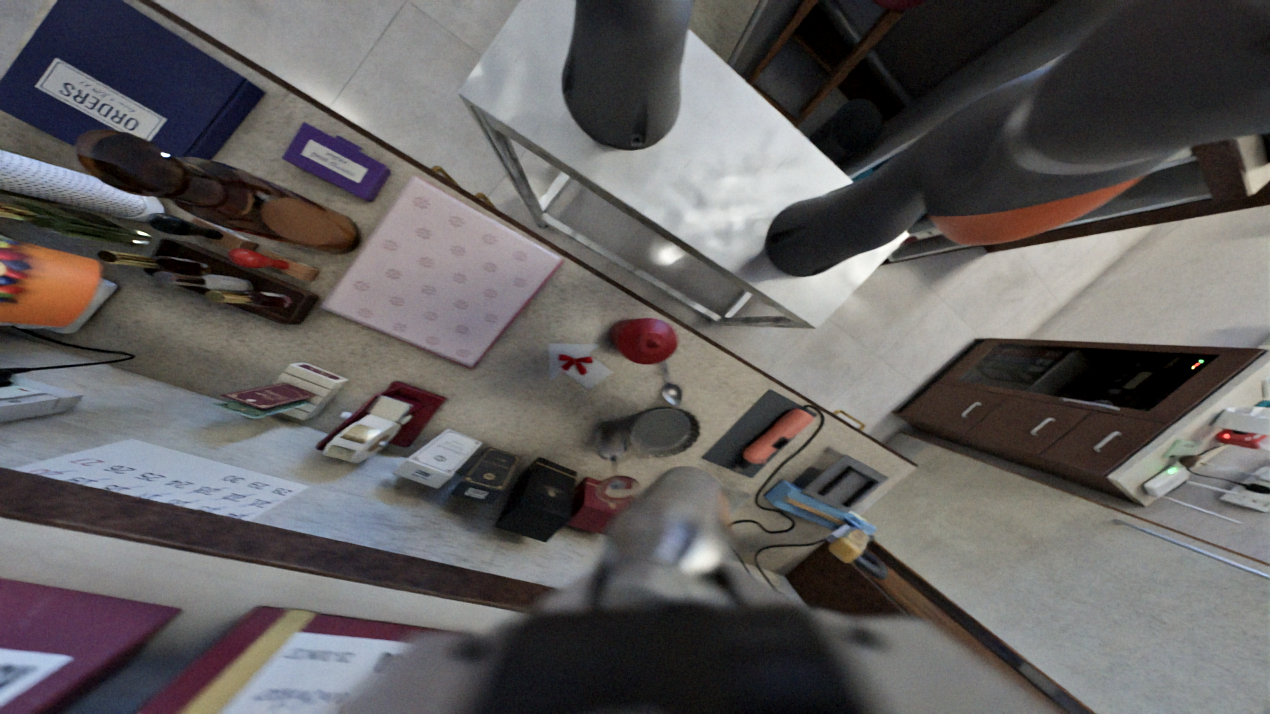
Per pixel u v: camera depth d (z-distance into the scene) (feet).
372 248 1.319
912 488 5.441
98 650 0.483
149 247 1.214
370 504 1.324
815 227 1.865
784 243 2.105
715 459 2.091
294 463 1.323
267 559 0.569
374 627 0.644
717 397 1.941
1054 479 4.600
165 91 1.048
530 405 1.726
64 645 0.471
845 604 2.214
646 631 0.170
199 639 0.594
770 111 1.966
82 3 0.956
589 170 1.886
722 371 1.886
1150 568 3.297
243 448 1.270
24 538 0.480
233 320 1.343
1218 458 3.716
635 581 0.323
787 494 2.143
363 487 1.384
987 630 3.731
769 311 4.950
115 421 1.120
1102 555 3.565
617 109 1.604
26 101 0.999
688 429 1.972
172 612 0.557
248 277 1.296
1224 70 0.461
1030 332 6.189
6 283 0.489
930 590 4.765
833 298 2.497
